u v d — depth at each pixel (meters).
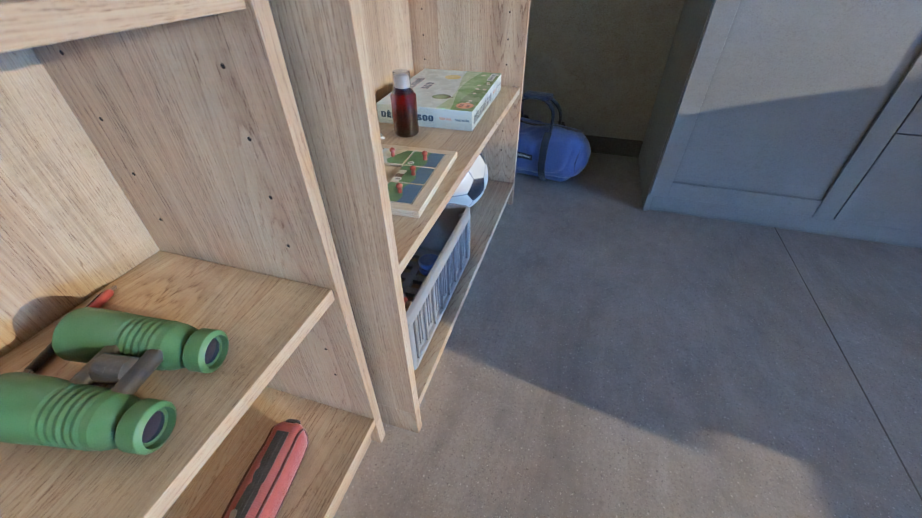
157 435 0.329
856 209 1.148
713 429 0.752
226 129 0.375
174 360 0.366
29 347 0.414
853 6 0.900
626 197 1.434
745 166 1.172
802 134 1.081
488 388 0.824
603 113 1.630
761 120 1.089
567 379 0.840
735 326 0.953
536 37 1.533
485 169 1.109
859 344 0.909
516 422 0.765
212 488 0.594
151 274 0.505
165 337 0.366
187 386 0.377
